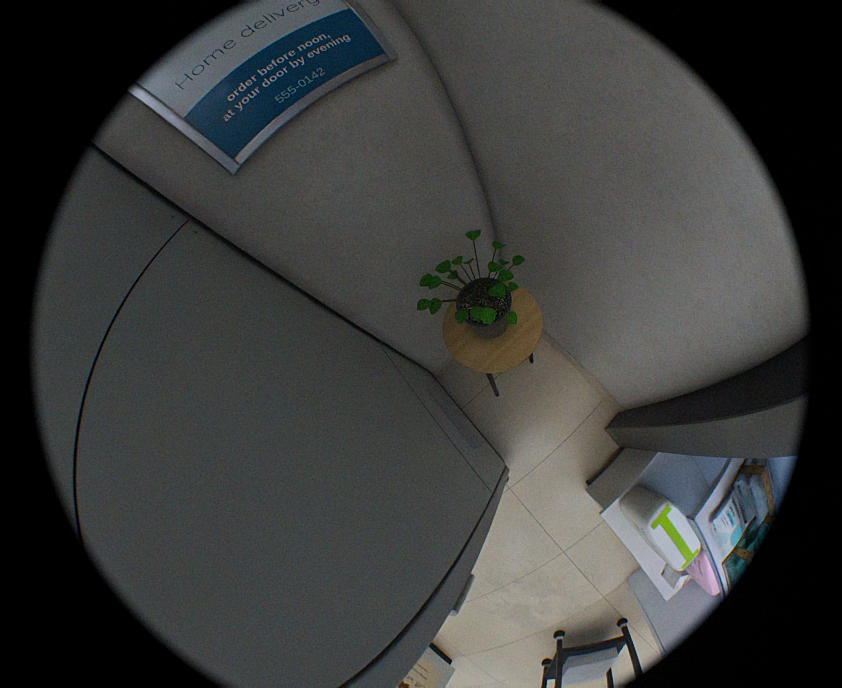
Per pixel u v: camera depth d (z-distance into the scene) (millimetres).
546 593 652
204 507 77
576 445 916
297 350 325
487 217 695
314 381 305
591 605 484
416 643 81
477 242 759
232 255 328
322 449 218
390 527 195
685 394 360
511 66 166
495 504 461
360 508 190
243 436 147
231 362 189
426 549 199
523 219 570
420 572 162
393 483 266
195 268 208
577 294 623
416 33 157
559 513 830
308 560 106
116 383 59
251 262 385
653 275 304
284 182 322
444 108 350
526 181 431
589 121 177
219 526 77
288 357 291
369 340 738
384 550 163
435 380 1214
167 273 153
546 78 153
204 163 193
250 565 72
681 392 378
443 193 544
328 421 264
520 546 841
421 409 619
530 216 534
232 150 209
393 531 193
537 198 452
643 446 555
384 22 118
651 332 406
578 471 867
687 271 213
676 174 120
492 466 732
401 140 379
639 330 449
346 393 357
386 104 296
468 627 697
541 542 805
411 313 828
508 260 857
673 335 332
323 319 525
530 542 829
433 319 932
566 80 133
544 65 129
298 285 502
